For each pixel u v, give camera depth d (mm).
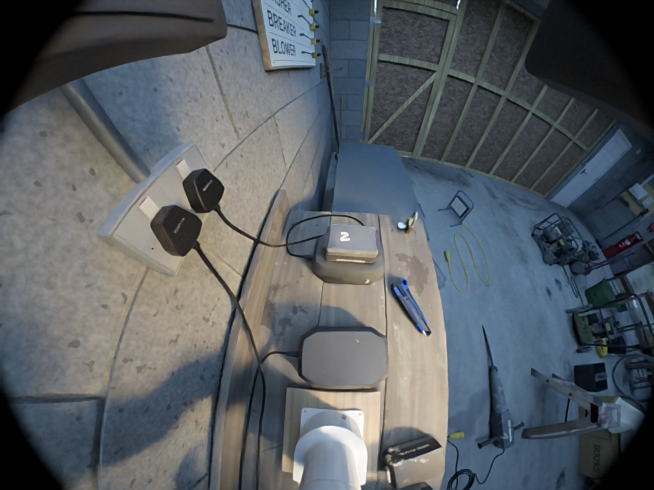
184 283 189
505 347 902
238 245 327
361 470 148
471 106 1401
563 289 1053
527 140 1414
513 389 709
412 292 395
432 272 421
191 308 200
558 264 1238
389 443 221
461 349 963
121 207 84
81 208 56
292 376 307
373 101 1706
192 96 137
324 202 1770
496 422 566
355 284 408
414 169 2150
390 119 1860
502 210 1747
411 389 279
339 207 861
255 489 159
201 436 159
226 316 289
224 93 190
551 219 1712
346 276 373
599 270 1064
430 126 1811
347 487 86
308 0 305
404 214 830
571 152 1106
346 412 250
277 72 334
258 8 141
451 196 1844
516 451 422
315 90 824
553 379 523
